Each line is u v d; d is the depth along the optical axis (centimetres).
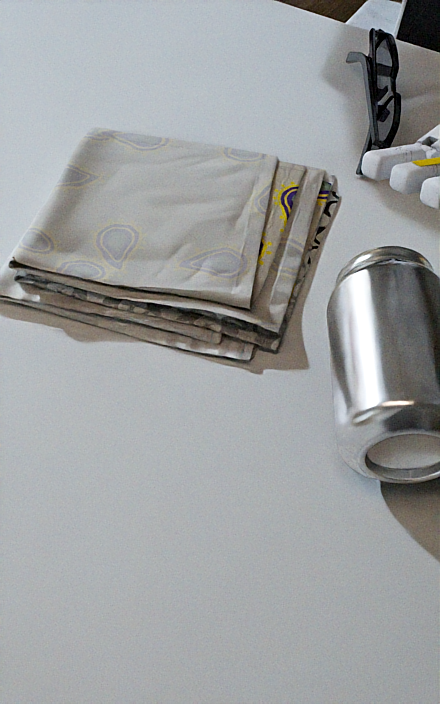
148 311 48.0
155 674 35.7
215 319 47.8
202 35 68.8
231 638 36.6
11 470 42.3
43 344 47.6
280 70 65.5
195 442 43.2
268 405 44.7
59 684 35.6
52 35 68.9
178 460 42.5
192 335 47.3
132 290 48.2
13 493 41.4
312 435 43.4
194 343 47.2
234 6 71.7
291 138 59.9
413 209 54.8
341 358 40.5
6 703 35.1
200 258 50.2
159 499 41.0
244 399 44.9
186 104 62.7
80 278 48.4
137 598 37.8
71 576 38.6
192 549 39.3
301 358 46.7
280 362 46.6
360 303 41.2
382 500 40.9
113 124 61.2
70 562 39.0
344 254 52.2
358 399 38.0
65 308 48.6
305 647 36.4
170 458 42.6
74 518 40.5
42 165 58.2
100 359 46.9
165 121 61.4
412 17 102.3
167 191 54.3
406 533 39.8
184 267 49.7
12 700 35.2
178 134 60.4
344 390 39.2
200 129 60.7
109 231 51.9
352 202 55.3
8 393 45.4
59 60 66.6
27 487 41.6
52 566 38.9
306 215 53.5
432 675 35.6
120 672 35.8
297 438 43.3
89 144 57.0
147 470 42.1
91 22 70.2
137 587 38.2
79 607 37.6
